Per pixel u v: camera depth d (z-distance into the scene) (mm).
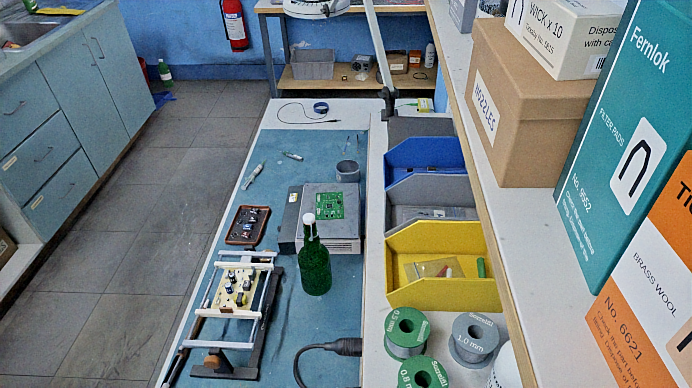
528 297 234
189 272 2081
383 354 544
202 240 2242
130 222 2363
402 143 797
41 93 2064
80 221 2380
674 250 158
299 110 1714
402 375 483
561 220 278
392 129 904
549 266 250
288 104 1754
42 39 2121
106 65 2555
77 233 2308
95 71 2456
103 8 2497
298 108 1726
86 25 2353
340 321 973
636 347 182
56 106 2162
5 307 1955
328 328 960
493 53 305
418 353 536
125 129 2759
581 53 255
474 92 365
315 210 1160
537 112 259
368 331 570
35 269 2124
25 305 1961
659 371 168
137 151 2892
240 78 3684
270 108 1733
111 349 1780
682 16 170
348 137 1542
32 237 2077
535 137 274
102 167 2531
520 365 217
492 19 354
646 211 190
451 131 892
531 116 261
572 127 269
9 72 1862
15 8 2527
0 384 1679
